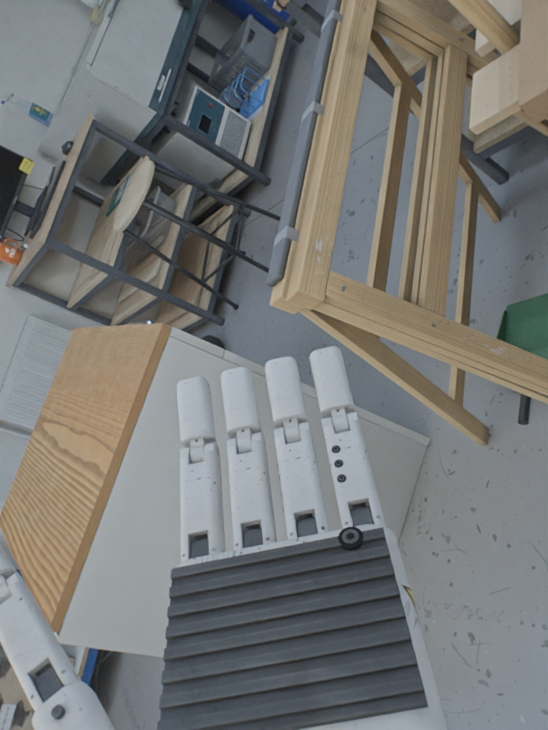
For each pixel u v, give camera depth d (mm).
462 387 1356
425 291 972
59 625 1108
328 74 1071
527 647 1173
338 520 1432
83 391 1488
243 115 3331
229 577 195
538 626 1170
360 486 222
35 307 3009
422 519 1501
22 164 2934
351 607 178
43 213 2578
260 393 1310
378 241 1147
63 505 1291
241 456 242
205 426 253
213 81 3462
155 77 2749
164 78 2775
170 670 174
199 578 199
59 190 2528
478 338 988
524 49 514
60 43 3373
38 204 2890
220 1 3755
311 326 2250
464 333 979
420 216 1081
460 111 1128
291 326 2369
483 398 1484
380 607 176
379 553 189
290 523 219
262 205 3038
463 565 1358
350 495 221
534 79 490
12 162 2907
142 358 1214
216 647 176
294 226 955
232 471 238
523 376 1019
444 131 1095
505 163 1720
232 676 170
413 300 995
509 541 1288
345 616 175
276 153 3139
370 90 2550
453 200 1055
